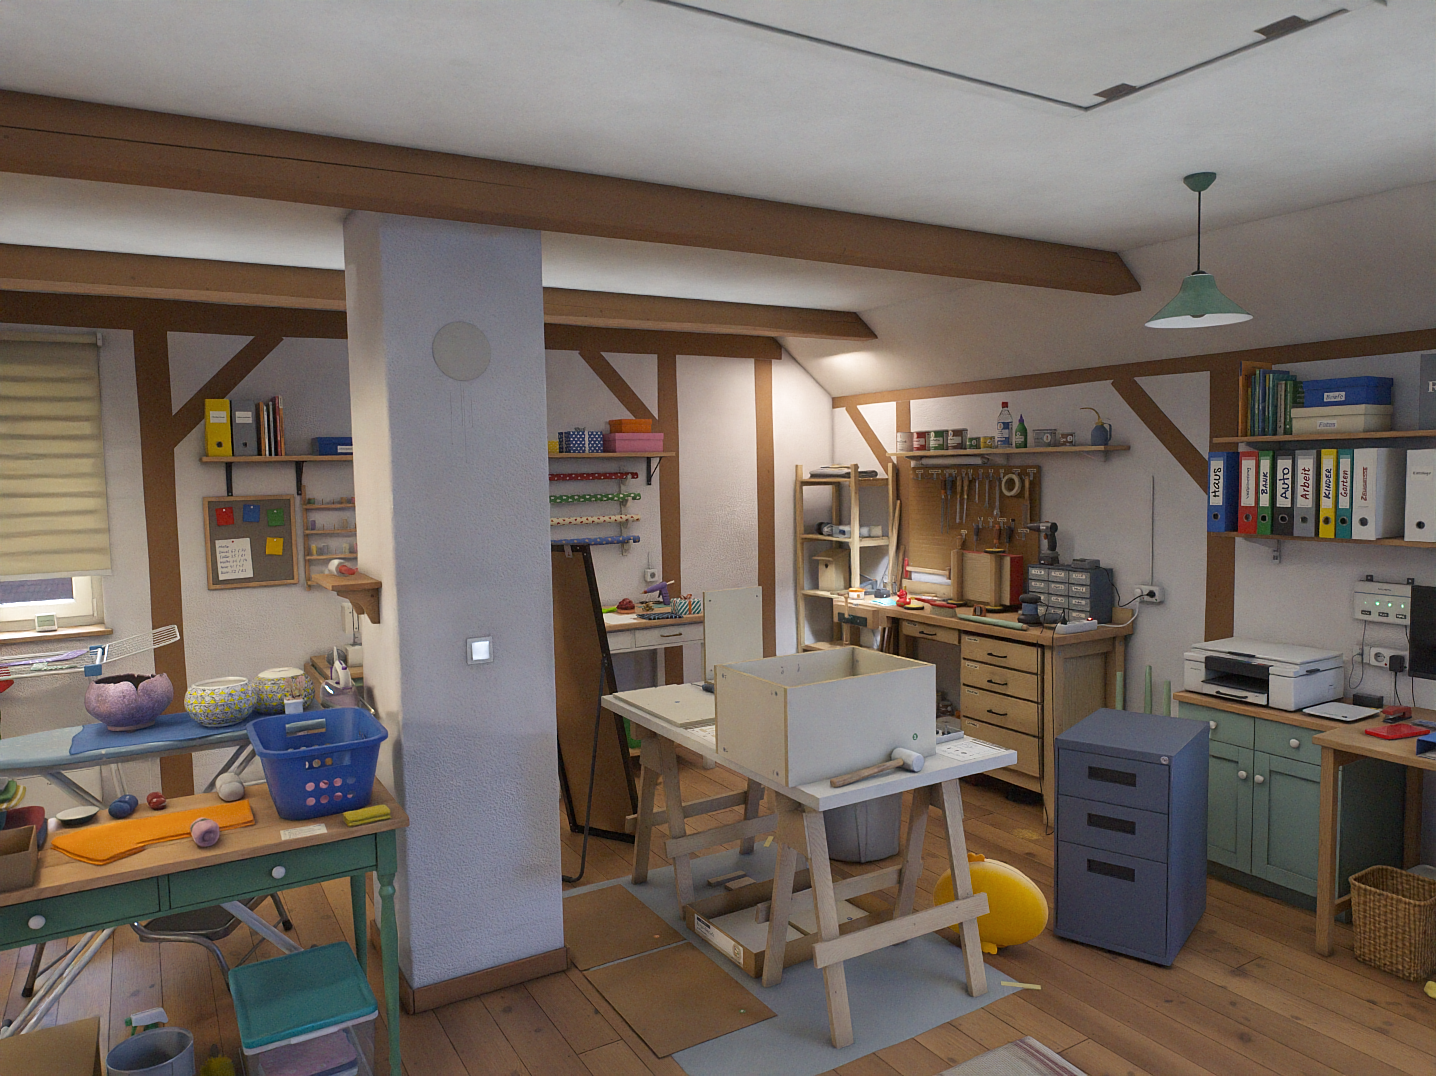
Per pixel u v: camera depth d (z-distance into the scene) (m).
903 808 4.719
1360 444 3.713
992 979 3.135
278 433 4.574
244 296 3.897
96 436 4.383
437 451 2.957
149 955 3.396
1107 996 3.026
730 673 2.965
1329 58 2.081
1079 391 4.804
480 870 3.096
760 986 3.119
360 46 1.939
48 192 2.877
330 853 2.523
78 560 4.368
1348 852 3.444
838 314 5.400
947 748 3.071
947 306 4.950
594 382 5.621
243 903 3.353
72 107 2.176
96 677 4.345
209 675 4.683
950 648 5.670
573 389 5.558
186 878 2.355
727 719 2.995
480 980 3.101
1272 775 3.613
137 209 3.081
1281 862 3.601
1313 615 3.898
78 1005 3.079
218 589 4.684
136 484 4.487
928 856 4.136
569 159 2.675
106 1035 2.910
